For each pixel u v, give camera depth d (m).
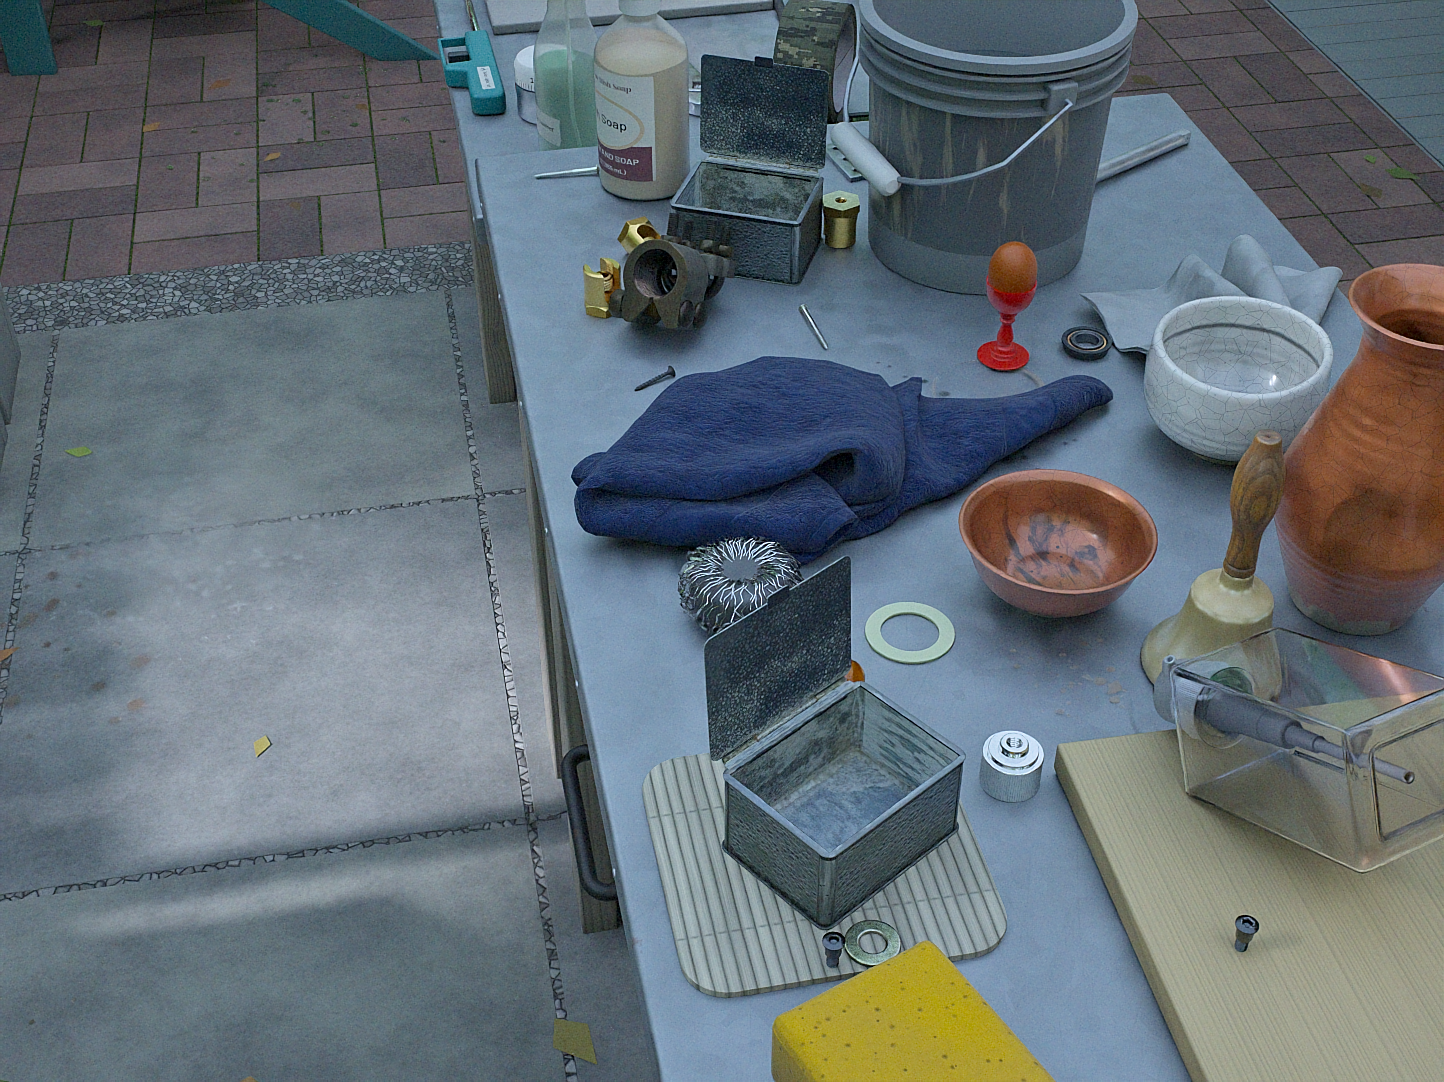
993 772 0.938
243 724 2.196
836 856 0.847
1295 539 1.011
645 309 1.262
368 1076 1.816
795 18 1.687
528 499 1.928
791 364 1.194
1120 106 1.562
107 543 2.463
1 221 3.133
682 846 0.917
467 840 2.054
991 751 0.941
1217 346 1.204
